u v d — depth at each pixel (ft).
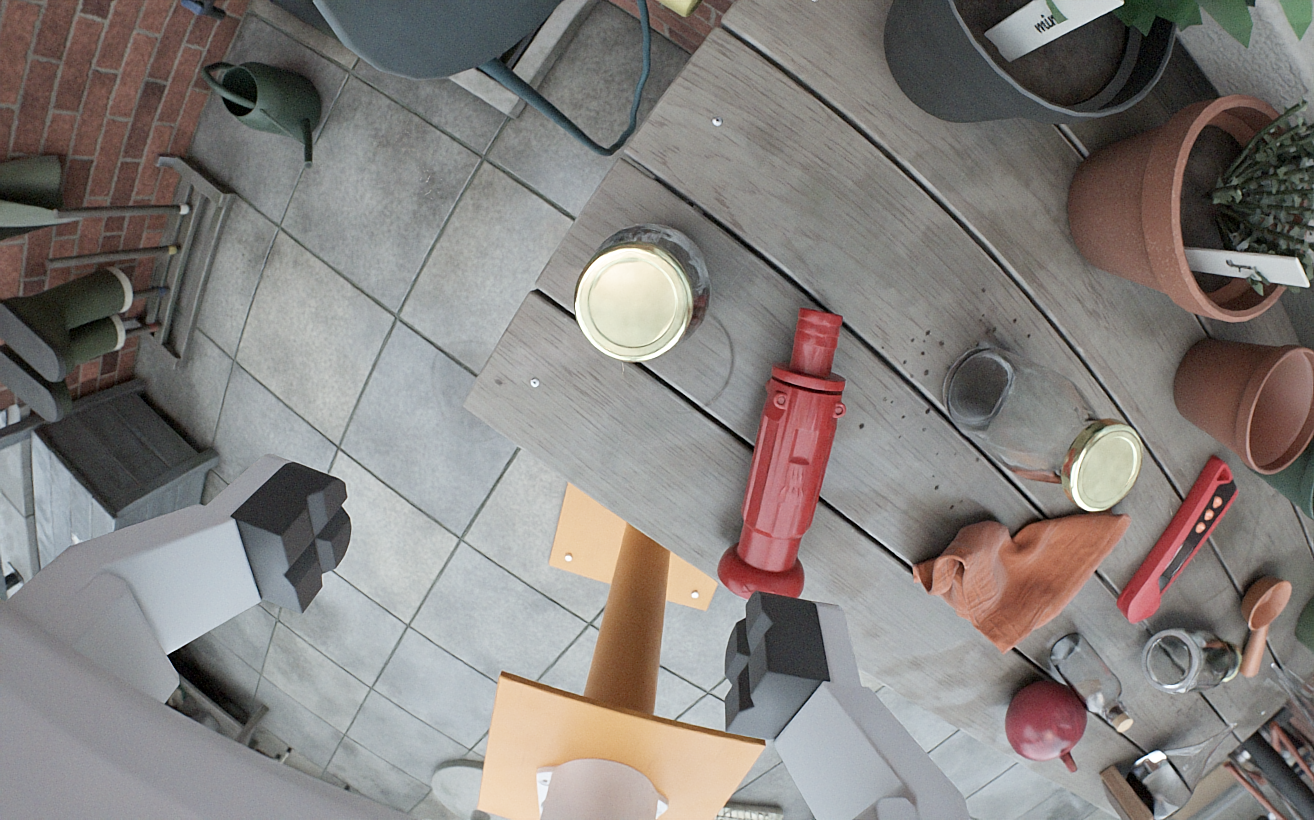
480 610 4.981
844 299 1.044
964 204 0.951
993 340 1.036
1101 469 0.648
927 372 1.073
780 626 0.238
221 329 4.252
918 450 1.134
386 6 0.646
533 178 3.632
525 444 1.215
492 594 4.894
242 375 4.393
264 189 3.783
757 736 0.241
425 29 0.767
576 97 3.414
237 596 0.217
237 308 4.166
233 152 3.683
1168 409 1.030
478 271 3.894
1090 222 0.842
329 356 4.238
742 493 1.206
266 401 4.457
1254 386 0.740
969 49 0.552
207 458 4.577
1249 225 0.555
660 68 3.301
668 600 4.666
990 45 0.590
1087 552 1.078
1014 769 5.305
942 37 0.585
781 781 5.528
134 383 4.452
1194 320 0.950
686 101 0.945
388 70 0.766
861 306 1.045
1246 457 0.782
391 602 5.089
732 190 0.996
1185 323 0.957
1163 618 1.234
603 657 2.684
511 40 1.034
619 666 2.585
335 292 4.041
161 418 4.486
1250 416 0.746
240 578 0.215
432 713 5.647
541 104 1.653
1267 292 0.608
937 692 1.372
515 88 1.420
